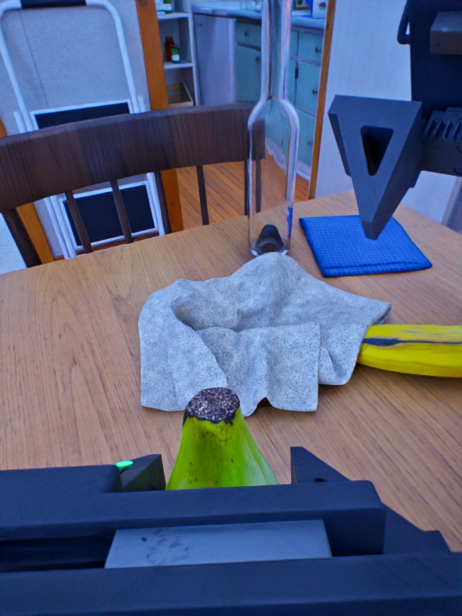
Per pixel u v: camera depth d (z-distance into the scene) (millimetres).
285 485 82
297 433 324
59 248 1764
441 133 153
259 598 60
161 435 326
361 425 328
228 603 60
